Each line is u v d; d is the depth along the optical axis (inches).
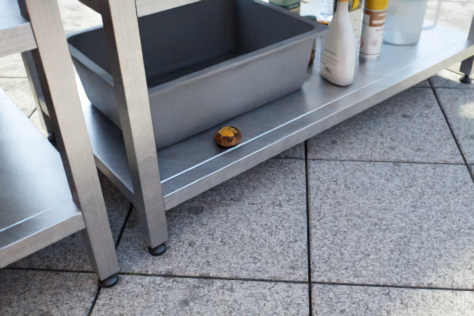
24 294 37.58
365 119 56.83
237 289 37.76
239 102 45.64
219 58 56.59
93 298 37.37
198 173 40.07
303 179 48.22
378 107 58.91
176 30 53.32
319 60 56.36
